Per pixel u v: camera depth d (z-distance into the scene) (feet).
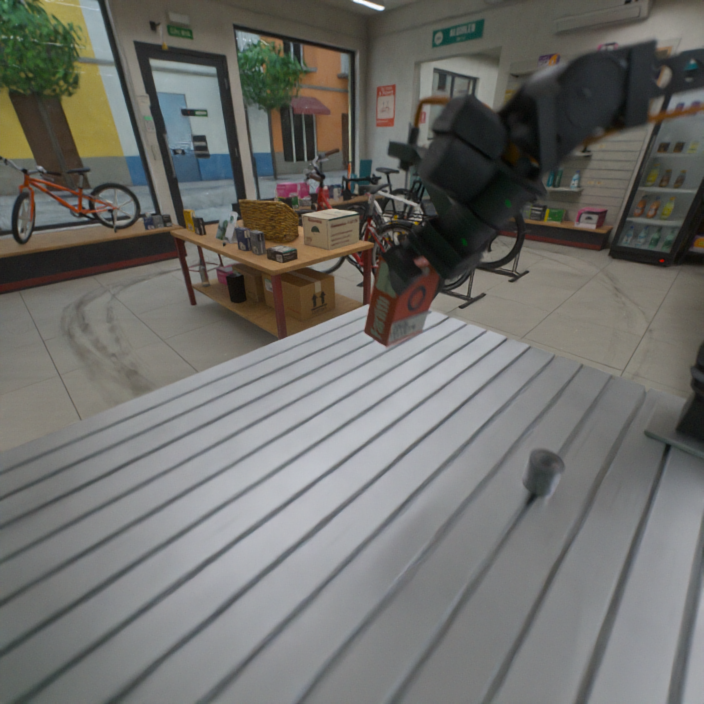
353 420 2.156
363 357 2.739
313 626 1.215
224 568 1.384
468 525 1.532
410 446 1.938
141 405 2.254
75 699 1.060
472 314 9.170
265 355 2.776
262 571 1.378
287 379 2.491
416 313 1.603
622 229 12.759
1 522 1.560
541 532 1.502
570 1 12.515
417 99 18.872
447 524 1.568
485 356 2.803
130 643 1.178
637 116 1.003
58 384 6.614
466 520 1.552
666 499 1.635
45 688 1.084
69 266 11.555
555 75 0.965
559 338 8.018
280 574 1.363
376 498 1.651
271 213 7.498
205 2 13.538
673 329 8.359
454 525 1.532
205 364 7.185
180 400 2.295
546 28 13.751
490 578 1.345
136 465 1.832
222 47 14.457
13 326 8.758
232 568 1.383
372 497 1.656
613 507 1.602
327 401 2.275
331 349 2.849
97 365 7.176
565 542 1.503
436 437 1.990
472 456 1.868
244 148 16.507
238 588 1.321
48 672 1.114
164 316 9.206
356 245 7.478
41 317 9.205
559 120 0.974
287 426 2.076
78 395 6.322
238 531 1.516
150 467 1.820
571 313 9.183
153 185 14.692
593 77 0.932
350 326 3.205
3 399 6.234
